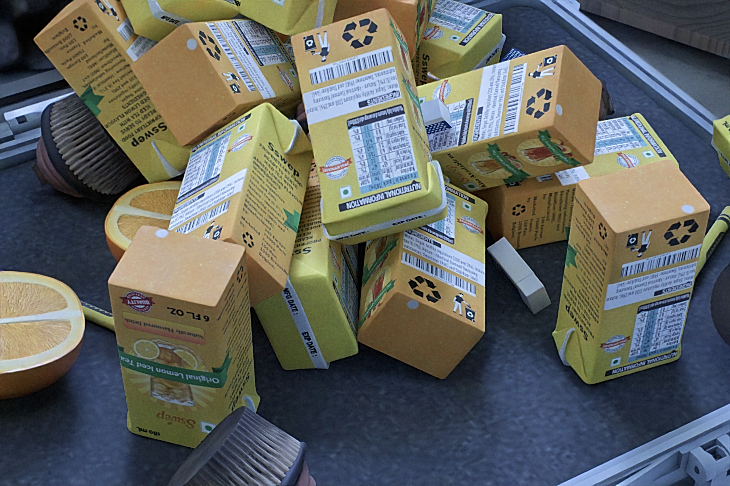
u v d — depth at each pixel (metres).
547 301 0.828
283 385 0.788
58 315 0.772
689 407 0.781
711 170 0.930
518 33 1.041
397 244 0.783
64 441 0.758
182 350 0.705
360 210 0.753
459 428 0.768
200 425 0.738
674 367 0.802
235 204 0.736
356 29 0.779
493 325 0.824
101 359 0.801
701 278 0.855
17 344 0.752
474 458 0.753
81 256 0.863
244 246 0.724
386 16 0.778
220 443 0.672
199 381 0.716
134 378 0.729
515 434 0.765
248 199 0.743
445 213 0.776
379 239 0.813
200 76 0.800
